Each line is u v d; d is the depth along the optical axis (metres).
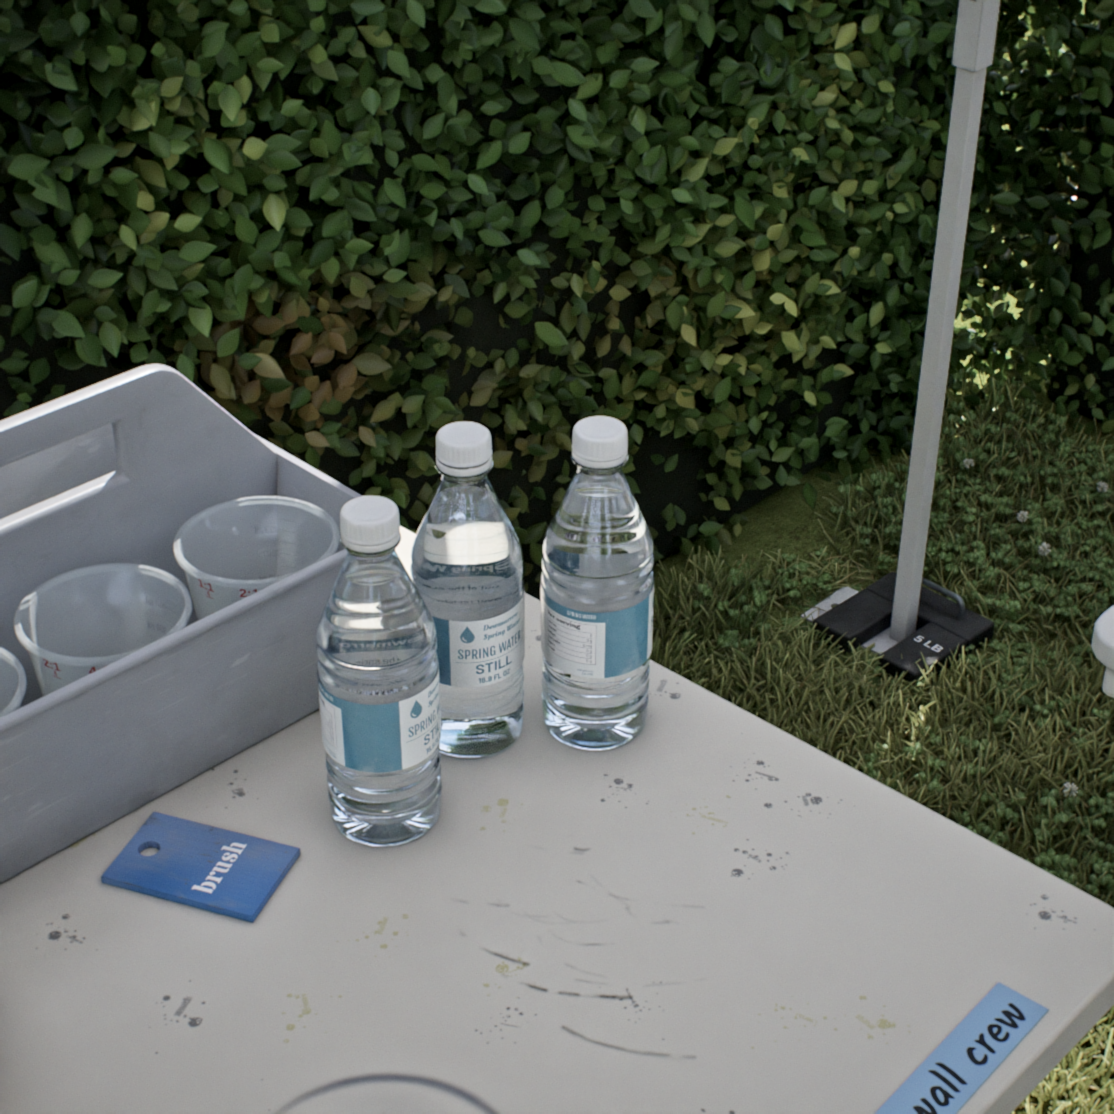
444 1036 1.004
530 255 2.144
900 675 2.457
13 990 1.030
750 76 2.313
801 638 2.551
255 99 1.860
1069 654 2.511
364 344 2.098
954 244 2.253
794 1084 0.978
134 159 1.778
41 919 1.075
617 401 2.480
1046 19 2.766
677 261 2.419
